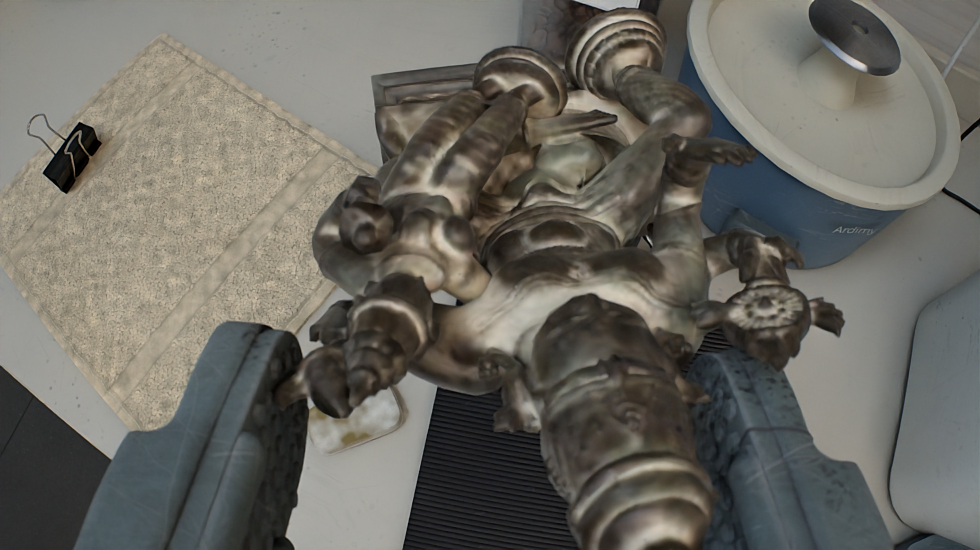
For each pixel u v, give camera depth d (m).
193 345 0.373
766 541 0.058
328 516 0.337
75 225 0.407
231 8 0.506
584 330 0.068
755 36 0.366
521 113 0.113
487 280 0.095
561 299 0.088
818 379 0.376
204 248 0.401
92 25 0.505
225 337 0.079
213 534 0.055
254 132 0.441
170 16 0.504
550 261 0.092
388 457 0.353
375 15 0.499
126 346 0.370
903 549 0.309
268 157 0.432
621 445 0.055
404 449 0.355
